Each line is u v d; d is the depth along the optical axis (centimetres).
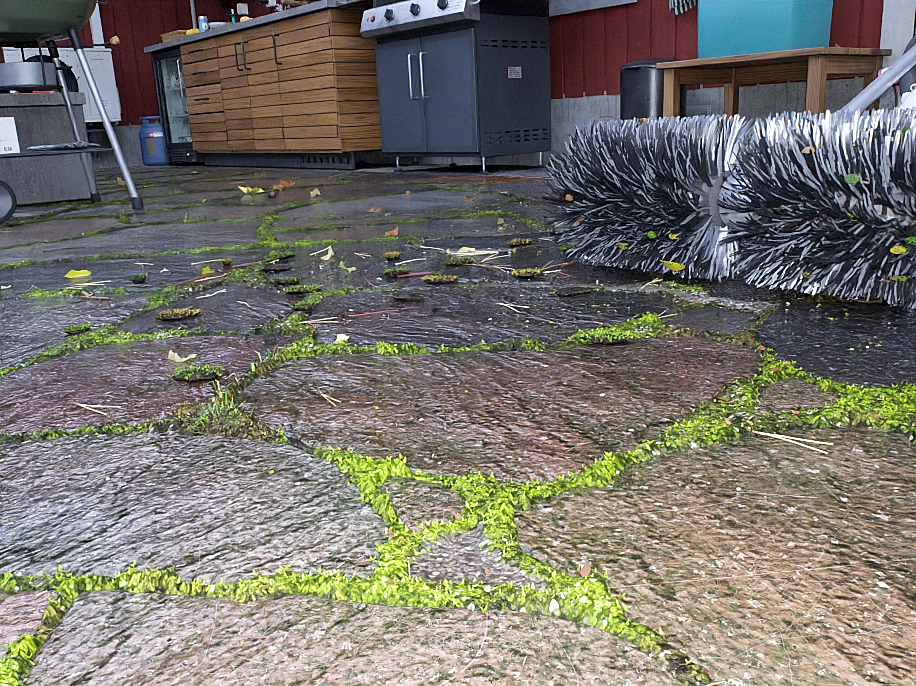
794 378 79.2
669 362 85.9
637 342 93.9
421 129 400.0
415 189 317.0
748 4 284.6
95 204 317.1
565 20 398.0
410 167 464.1
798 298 109.0
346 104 452.0
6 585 49.1
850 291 102.9
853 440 64.6
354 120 457.0
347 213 243.1
